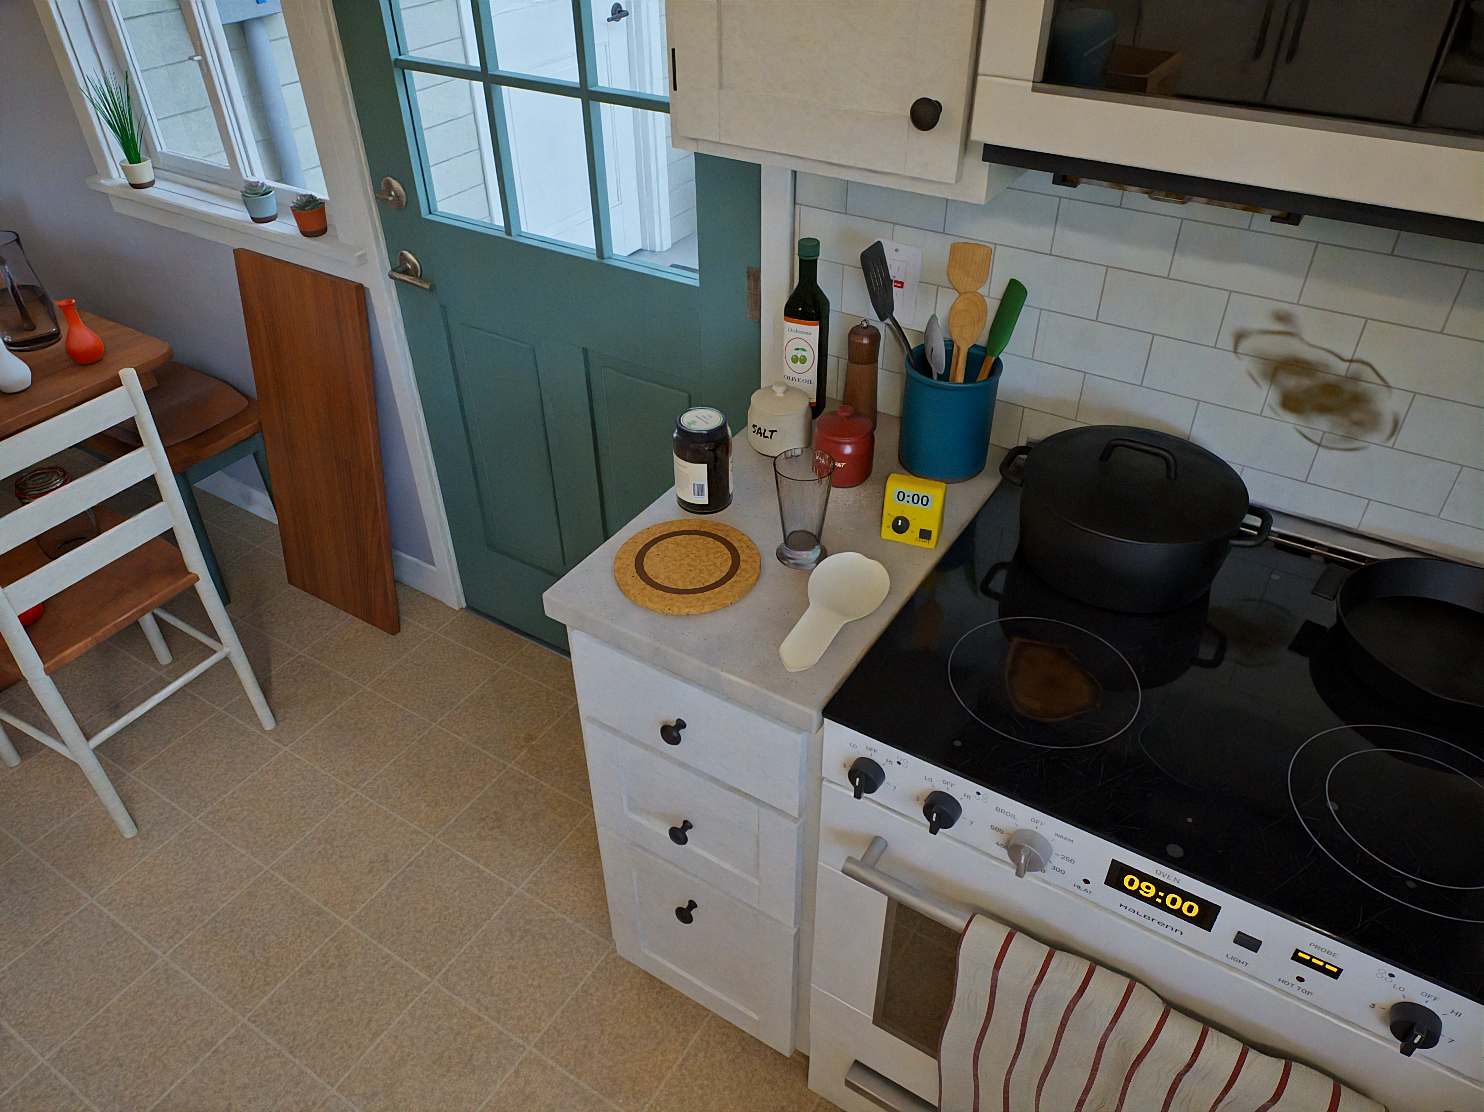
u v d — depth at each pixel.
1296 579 1.328
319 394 2.411
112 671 2.562
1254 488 1.414
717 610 1.305
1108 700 1.167
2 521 1.761
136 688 2.514
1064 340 1.450
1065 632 1.256
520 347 2.092
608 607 1.312
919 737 1.127
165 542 2.213
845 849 1.276
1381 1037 0.980
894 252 1.514
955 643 1.244
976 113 0.970
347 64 1.933
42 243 2.934
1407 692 1.127
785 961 1.523
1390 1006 0.950
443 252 2.060
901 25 1.032
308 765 2.316
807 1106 1.723
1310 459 1.354
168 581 2.109
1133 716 1.147
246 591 2.798
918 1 1.012
